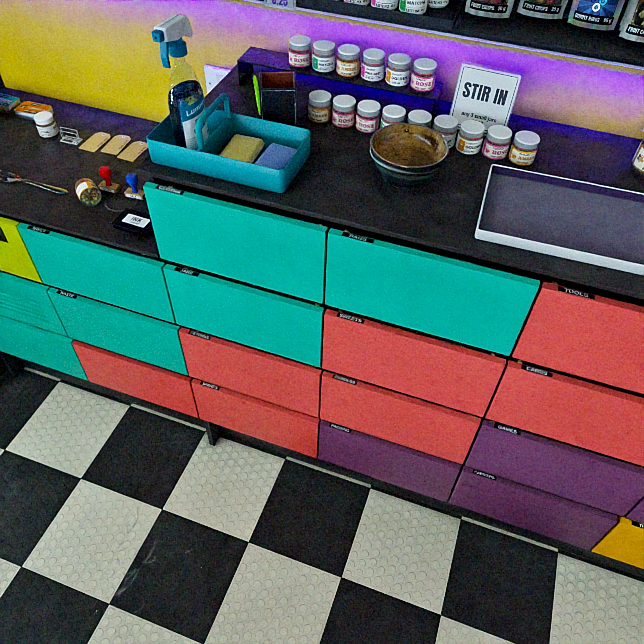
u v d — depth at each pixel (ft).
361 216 3.578
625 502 4.634
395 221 3.554
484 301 3.642
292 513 6.191
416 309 3.897
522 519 5.366
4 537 5.965
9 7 5.264
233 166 3.660
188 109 3.657
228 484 6.386
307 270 3.989
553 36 3.614
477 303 3.673
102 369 6.121
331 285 4.014
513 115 4.374
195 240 4.165
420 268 3.629
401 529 6.105
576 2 3.525
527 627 5.524
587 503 4.825
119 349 5.688
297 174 3.841
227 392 5.602
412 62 4.379
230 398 5.626
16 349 6.497
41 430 6.765
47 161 5.154
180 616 5.522
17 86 5.910
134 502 6.232
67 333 5.820
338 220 3.567
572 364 3.767
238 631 5.450
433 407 4.650
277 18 4.492
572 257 3.347
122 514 6.145
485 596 5.695
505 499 5.219
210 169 3.743
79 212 4.715
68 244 4.731
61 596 5.614
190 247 4.238
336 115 4.134
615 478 4.459
